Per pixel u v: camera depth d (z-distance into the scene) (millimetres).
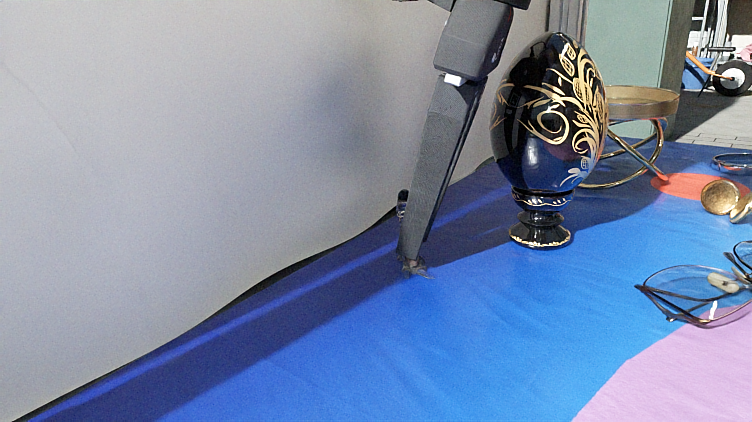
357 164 459
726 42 4934
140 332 320
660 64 2822
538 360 302
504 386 283
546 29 743
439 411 268
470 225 485
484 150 670
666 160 639
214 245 358
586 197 537
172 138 316
